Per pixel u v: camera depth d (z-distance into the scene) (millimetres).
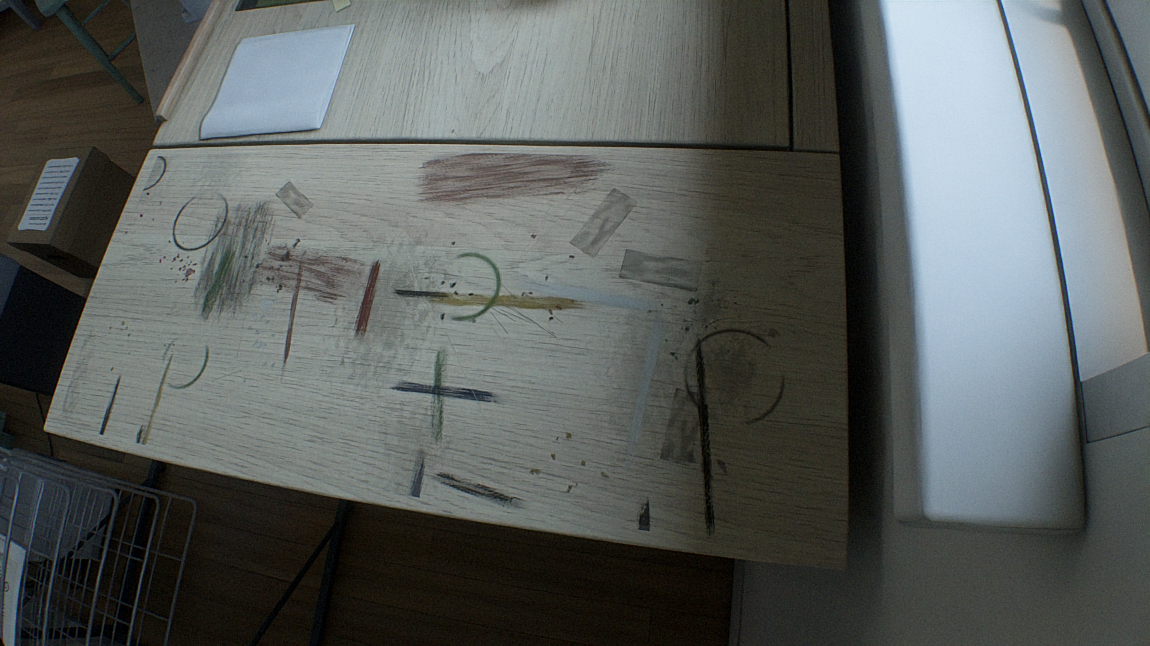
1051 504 168
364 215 493
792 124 466
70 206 1349
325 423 431
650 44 512
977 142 215
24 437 1416
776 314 408
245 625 1155
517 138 498
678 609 1053
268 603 1166
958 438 180
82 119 1849
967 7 239
